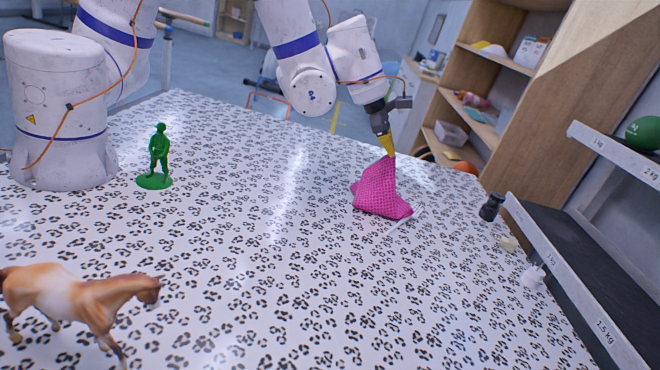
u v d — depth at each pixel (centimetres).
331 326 61.4
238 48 661.5
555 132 150.0
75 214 68.6
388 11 672.9
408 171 133.2
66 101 66.9
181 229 72.8
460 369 60.7
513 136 152.5
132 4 75.7
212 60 531.4
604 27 131.2
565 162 155.4
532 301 82.9
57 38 68.0
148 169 88.7
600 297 96.4
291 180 103.2
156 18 674.4
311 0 677.3
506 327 72.9
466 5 415.7
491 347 67.0
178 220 75.0
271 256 72.9
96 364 46.2
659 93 133.6
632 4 127.2
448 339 65.9
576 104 144.2
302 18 66.8
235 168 100.7
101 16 74.5
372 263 79.6
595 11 129.2
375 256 82.1
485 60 267.0
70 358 46.0
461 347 65.0
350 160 127.7
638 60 134.9
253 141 120.0
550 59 137.7
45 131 68.1
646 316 94.3
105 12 75.0
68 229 64.9
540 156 155.3
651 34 130.7
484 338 68.5
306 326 60.1
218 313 57.8
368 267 78.0
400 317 67.5
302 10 66.5
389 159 97.4
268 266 70.1
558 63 138.1
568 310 147.0
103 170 77.7
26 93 64.6
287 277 68.9
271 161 110.5
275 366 52.4
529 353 68.2
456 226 105.3
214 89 414.7
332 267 74.9
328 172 114.3
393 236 91.5
